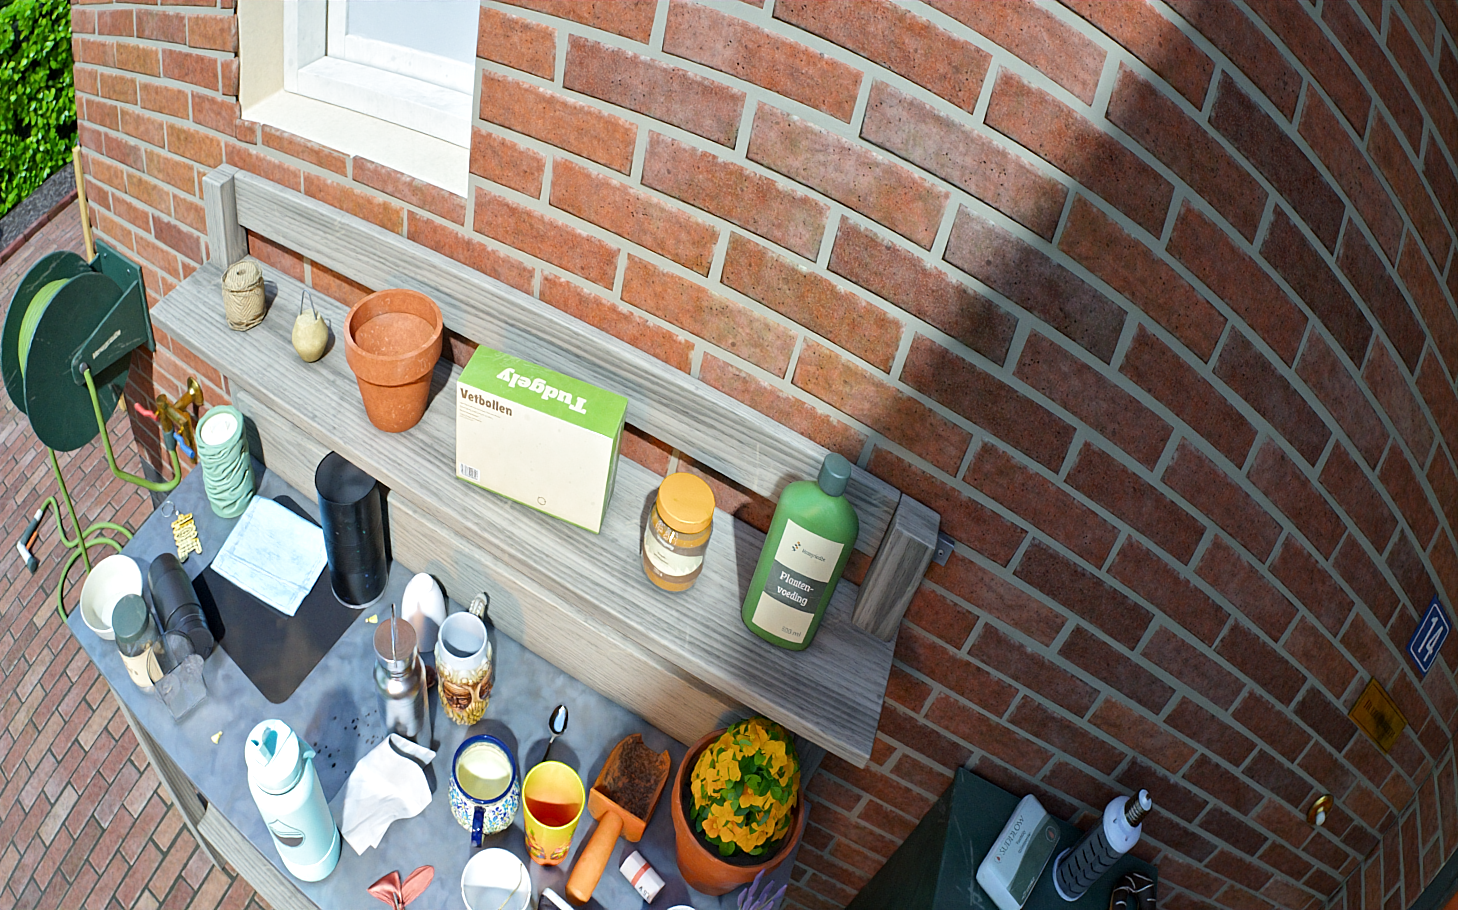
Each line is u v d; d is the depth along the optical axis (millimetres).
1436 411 349
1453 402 316
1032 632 847
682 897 990
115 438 2394
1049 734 908
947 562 861
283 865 900
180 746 959
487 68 803
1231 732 742
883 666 862
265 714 1031
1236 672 703
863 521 858
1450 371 310
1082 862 835
